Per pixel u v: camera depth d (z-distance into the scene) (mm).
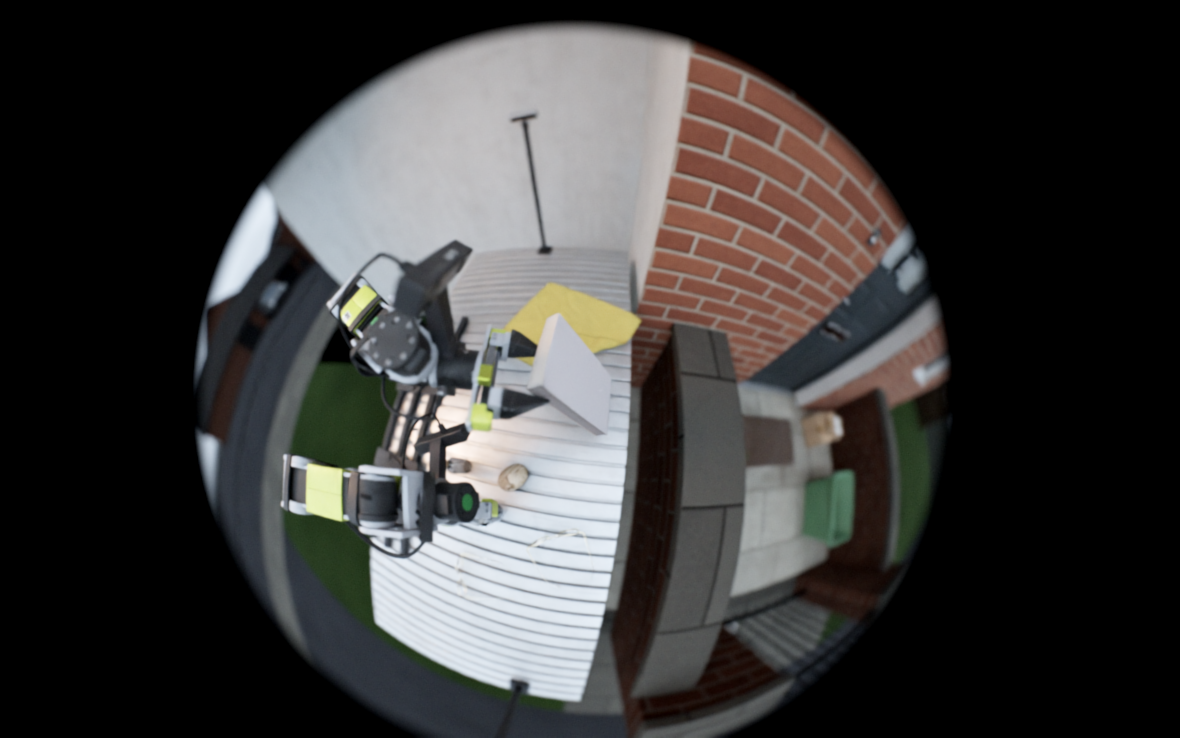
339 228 675
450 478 483
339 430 1367
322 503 124
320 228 581
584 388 327
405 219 819
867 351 519
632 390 1374
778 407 1257
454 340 221
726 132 136
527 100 302
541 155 578
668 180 302
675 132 191
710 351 700
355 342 160
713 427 597
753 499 1037
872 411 620
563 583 386
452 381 226
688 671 261
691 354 698
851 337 552
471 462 499
